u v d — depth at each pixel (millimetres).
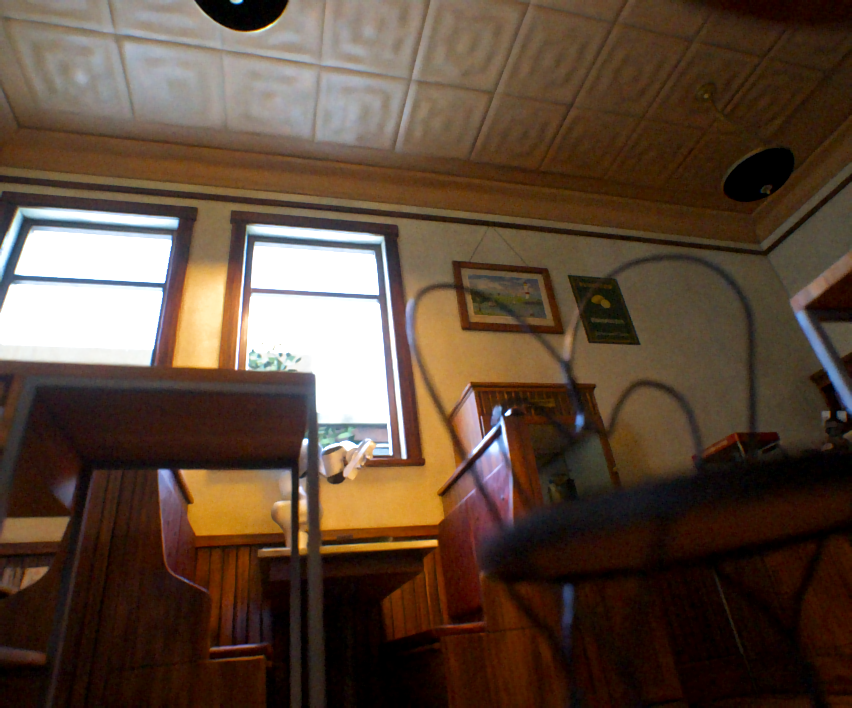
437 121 3874
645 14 3347
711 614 3126
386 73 3515
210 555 2664
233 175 3970
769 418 4056
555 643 481
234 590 2609
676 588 3160
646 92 3844
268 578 2052
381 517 2973
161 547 1609
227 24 2230
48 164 3638
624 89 3802
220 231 3730
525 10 3250
